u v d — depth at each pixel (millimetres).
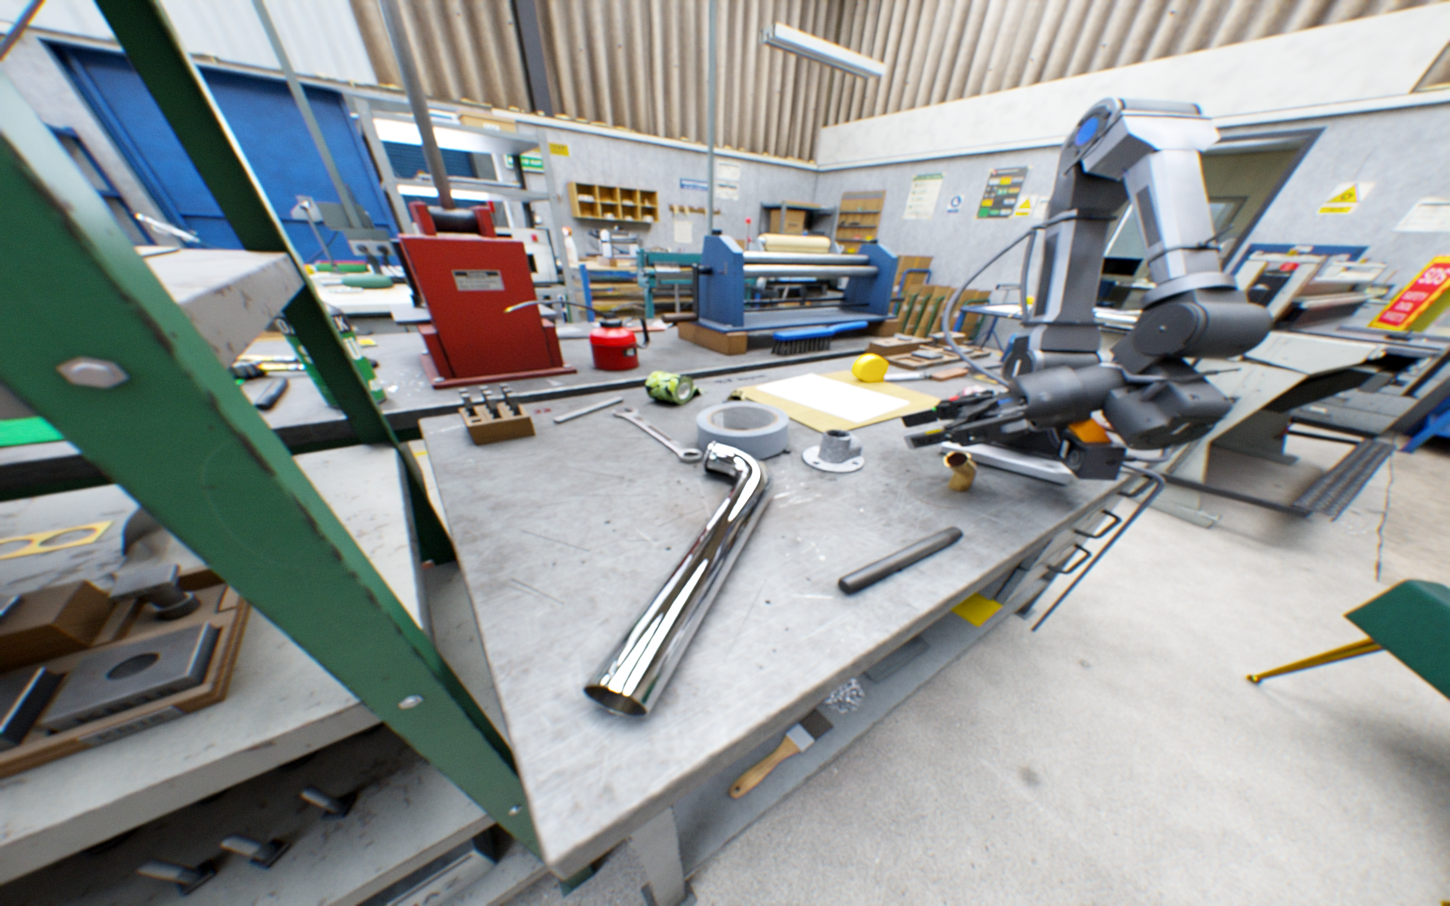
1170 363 365
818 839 753
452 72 3412
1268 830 795
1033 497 467
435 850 398
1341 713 1011
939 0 4010
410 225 1705
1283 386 1429
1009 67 3753
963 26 3947
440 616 622
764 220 5543
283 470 183
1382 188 2573
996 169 4049
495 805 407
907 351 1012
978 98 3973
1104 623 1228
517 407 526
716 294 975
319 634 219
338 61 3089
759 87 4708
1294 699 1039
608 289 4273
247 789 424
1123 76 3229
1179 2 2940
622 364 818
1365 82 2503
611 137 4174
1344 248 2596
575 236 4467
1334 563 1526
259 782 430
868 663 296
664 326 1243
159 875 338
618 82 4015
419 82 538
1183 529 1677
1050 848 756
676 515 407
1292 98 2706
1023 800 821
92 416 138
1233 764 897
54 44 2570
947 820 787
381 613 232
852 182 5243
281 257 379
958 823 783
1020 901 693
